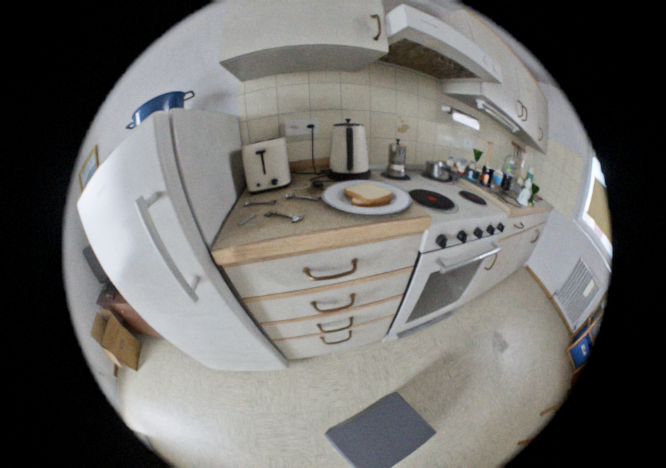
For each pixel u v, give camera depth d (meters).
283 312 0.547
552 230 0.855
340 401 0.723
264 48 0.239
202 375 0.732
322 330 0.616
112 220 0.161
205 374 0.745
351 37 0.260
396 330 0.839
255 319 0.589
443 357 0.857
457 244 0.540
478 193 0.700
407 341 0.996
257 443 0.449
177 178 0.230
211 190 0.389
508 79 0.275
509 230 0.646
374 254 0.479
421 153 0.902
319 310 0.520
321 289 0.512
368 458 0.298
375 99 0.669
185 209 0.266
